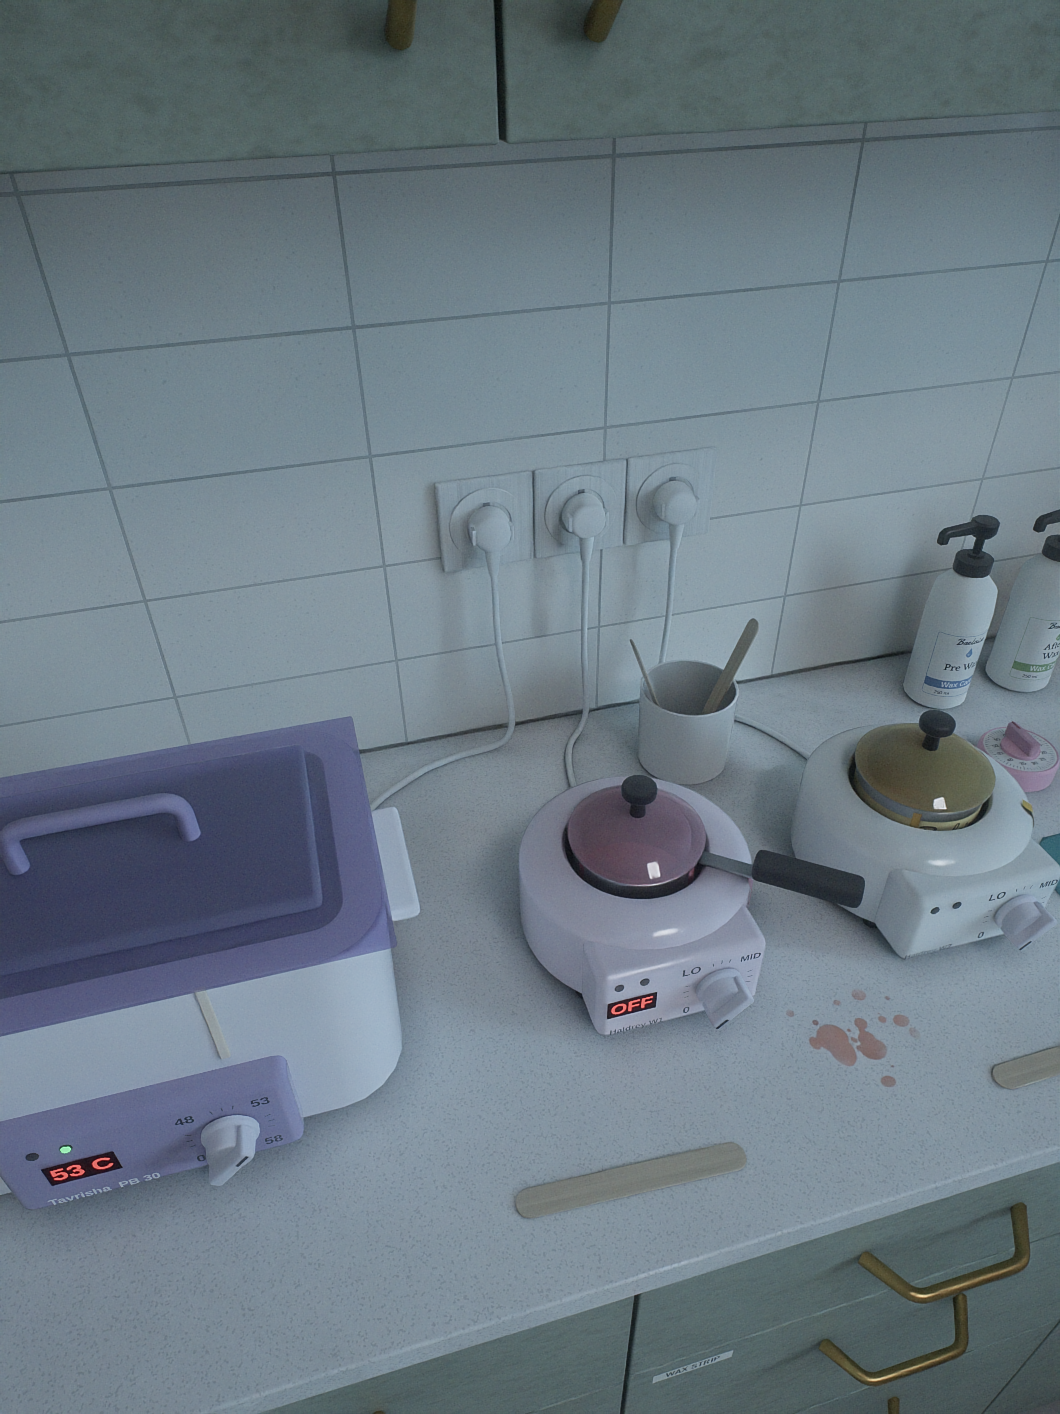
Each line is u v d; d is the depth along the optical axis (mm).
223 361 680
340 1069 589
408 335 703
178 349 667
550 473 792
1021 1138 600
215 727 863
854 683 995
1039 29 433
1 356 641
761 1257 605
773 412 822
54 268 619
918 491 915
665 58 401
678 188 691
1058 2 429
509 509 800
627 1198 576
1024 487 947
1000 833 694
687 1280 595
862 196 730
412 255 671
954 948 719
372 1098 632
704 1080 637
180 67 360
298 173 623
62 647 777
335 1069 587
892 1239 651
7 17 338
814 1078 636
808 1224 562
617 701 974
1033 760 854
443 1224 566
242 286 654
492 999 692
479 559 823
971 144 729
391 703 899
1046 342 853
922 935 684
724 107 418
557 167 662
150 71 358
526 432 773
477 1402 626
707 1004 637
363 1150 603
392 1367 522
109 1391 501
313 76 372
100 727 832
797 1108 619
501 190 661
